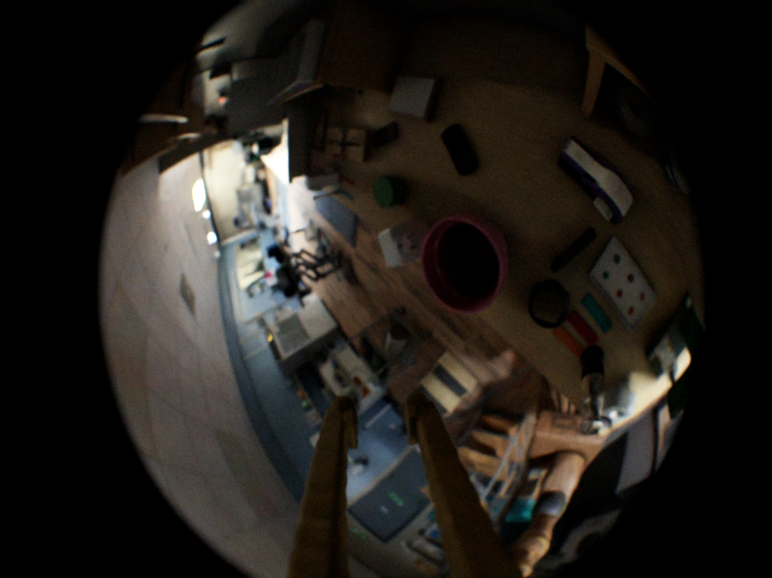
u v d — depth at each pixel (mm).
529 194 247
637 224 109
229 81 252
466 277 350
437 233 303
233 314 3649
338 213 2219
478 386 1574
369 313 2585
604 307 195
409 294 1817
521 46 108
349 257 2423
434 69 239
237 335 3348
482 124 247
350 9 104
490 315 393
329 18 111
